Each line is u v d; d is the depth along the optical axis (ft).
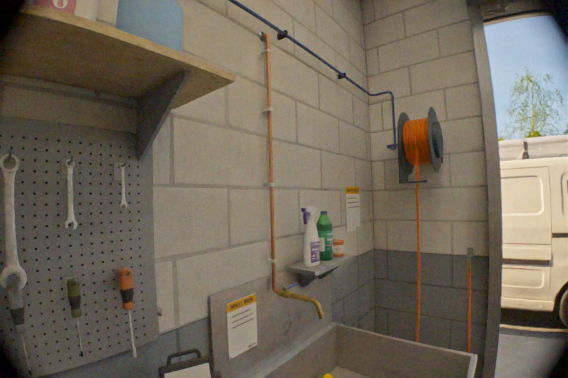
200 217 3.081
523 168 9.148
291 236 4.367
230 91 3.489
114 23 2.375
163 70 1.990
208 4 3.238
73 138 2.080
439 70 6.006
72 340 1.985
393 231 6.701
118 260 2.328
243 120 3.648
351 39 6.475
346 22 6.319
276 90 4.209
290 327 4.162
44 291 1.868
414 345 4.116
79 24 1.358
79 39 1.478
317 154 5.051
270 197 3.827
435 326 6.038
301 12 4.840
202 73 2.082
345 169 5.912
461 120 5.753
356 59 6.631
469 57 5.597
